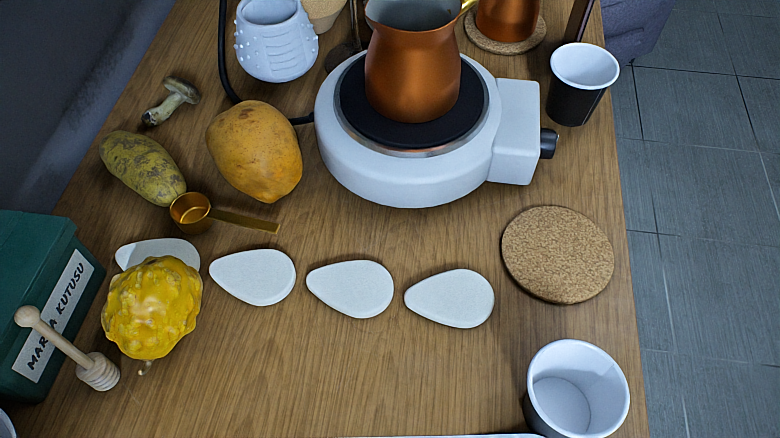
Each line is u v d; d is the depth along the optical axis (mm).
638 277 1438
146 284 359
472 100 461
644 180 1618
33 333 365
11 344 344
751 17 2048
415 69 406
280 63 526
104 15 525
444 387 393
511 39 589
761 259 1470
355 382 395
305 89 562
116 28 546
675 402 1259
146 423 378
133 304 355
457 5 403
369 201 484
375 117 450
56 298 383
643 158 1665
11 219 383
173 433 375
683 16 2050
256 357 405
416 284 429
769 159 1664
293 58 528
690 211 1556
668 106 1788
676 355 1321
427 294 424
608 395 354
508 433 376
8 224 381
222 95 557
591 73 530
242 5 521
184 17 627
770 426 1230
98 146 518
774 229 1524
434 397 389
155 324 361
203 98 554
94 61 518
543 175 501
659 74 1873
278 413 383
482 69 501
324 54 592
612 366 344
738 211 1557
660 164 1652
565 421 373
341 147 449
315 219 473
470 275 434
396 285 438
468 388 393
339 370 400
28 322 305
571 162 510
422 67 406
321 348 409
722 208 1563
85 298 417
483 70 501
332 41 604
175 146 519
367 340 412
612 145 522
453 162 439
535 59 589
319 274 434
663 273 1445
